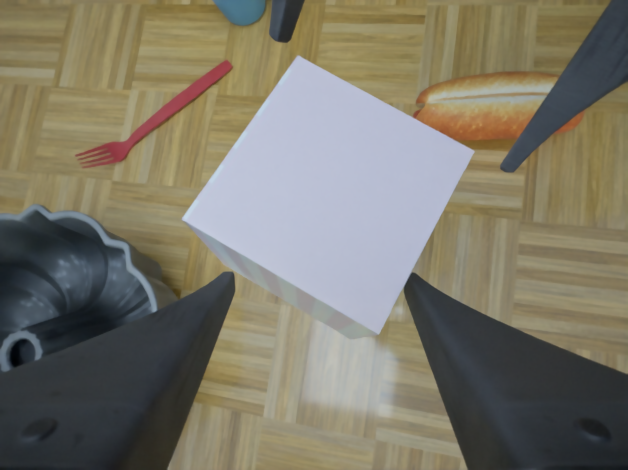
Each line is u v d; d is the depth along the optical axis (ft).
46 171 1.613
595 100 0.297
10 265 1.426
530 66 1.333
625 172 1.236
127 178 1.543
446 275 1.286
